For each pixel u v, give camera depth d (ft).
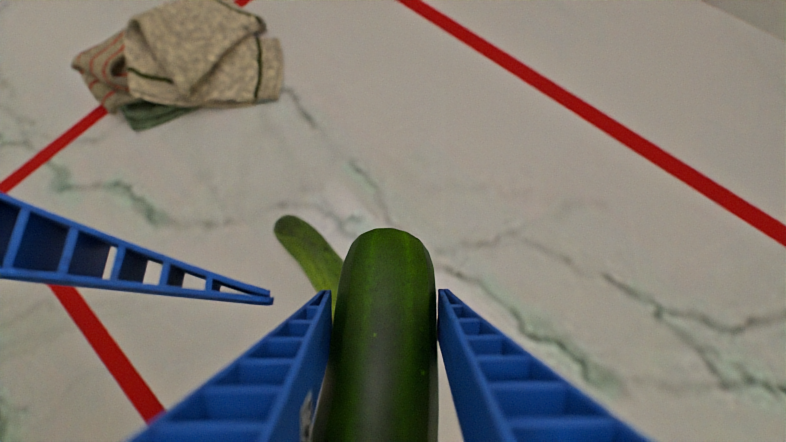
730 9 1.734
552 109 1.676
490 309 1.436
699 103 1.623
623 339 1.364
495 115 1.691
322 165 1.689
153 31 1.619
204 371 1.457
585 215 1.516
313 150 1.717
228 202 1.673
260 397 0.292
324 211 1.619
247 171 1.713
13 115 1.933
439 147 1.666
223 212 1.660
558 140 1.627
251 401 0.293
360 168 1.668
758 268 1.398
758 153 1.533
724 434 1.249
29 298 1.614
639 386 1.313
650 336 1.359
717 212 1.474
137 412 1.432
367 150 1.693
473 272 1.484
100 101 1.772
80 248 0.400
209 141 1.781
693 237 1.453
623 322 1.381
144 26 1.608
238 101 1.819
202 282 1.569
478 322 0.418
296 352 0.377
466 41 1.829
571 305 1.415
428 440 0.425
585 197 1.539
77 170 1.795
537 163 1.603
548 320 1.406
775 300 1.360
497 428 0.250
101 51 1.728
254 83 1.811
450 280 1.483
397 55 1.840
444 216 1.566
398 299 0.474
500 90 1.729
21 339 1.560
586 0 1.843
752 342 1.325
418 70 1.802
